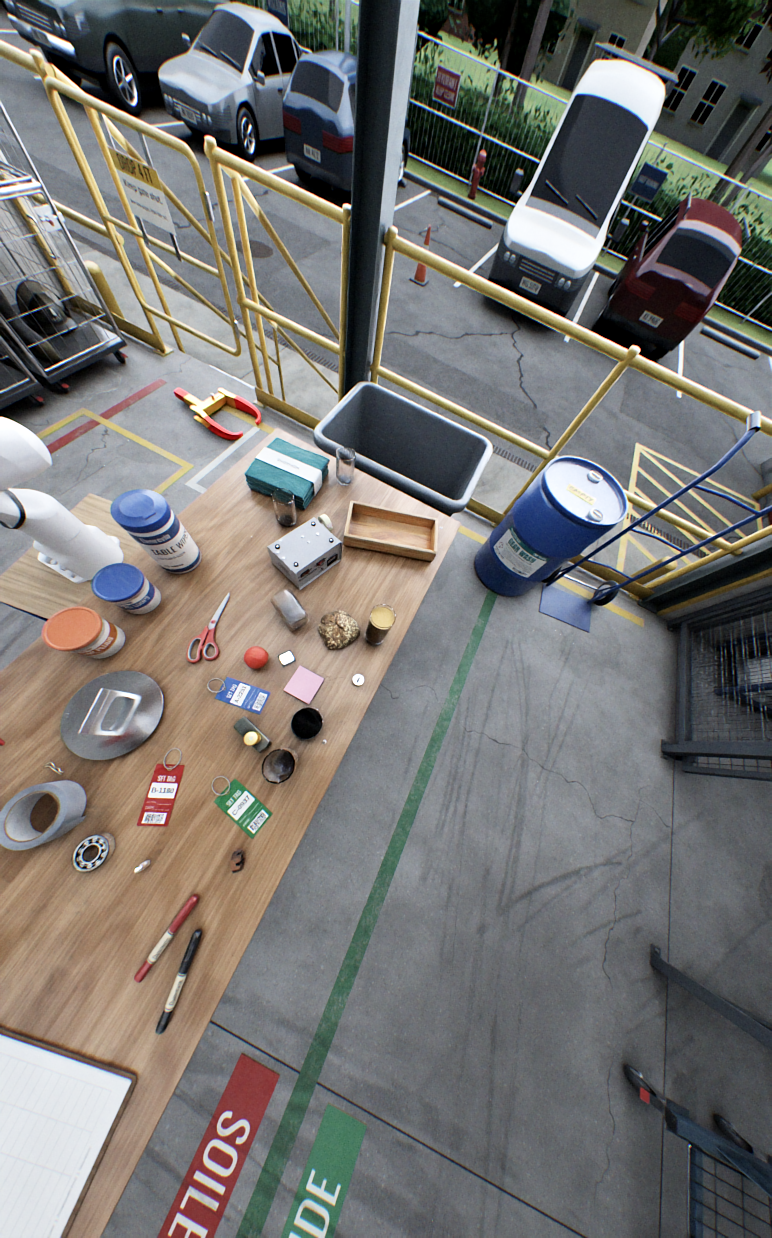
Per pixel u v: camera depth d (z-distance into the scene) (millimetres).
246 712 683
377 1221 964
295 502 907
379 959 1206
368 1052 1103
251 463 885
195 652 713
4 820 511
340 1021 1120
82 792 573
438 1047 1140
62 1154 421
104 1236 870
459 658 1781
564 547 1490
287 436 1038
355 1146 1014
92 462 1849
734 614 1839
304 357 2505
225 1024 1067
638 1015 1285
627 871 1496
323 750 681
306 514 925
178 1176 931
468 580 2015
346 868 1300
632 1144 1133
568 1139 1108
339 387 1930
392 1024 1142
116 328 2052
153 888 544
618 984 1314
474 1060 1144
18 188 1467
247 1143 977
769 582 1674
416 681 1679
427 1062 1120
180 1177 931
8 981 474
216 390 2281
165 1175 927
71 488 1757
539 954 1305
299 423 2304
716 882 1552
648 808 1637
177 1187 923
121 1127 441
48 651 659
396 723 1572
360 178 1197
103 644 635
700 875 1551
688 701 1796
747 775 1419
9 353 1691
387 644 807
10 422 567
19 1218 397
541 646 1916
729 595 1836
